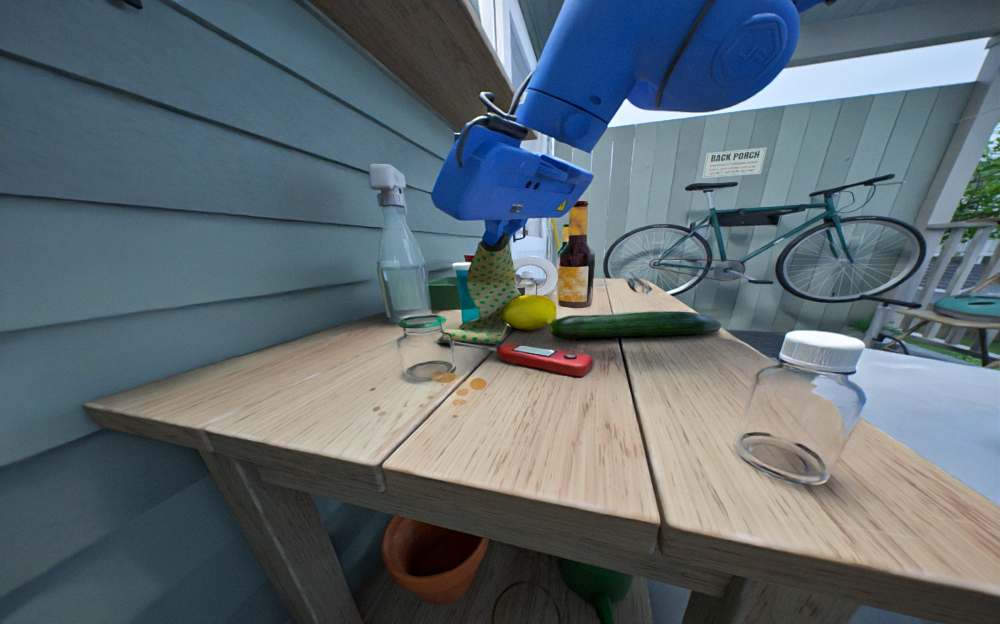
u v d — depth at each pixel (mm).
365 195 484
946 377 368
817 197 1932
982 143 1611
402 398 208
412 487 143
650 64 196
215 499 312
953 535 103
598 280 923
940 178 1731
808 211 1971
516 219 323
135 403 209
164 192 258
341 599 366
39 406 207
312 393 218
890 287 1748
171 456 275
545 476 134
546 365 244
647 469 137
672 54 188
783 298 2190
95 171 222
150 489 262
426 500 144
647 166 2115
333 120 419
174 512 282
